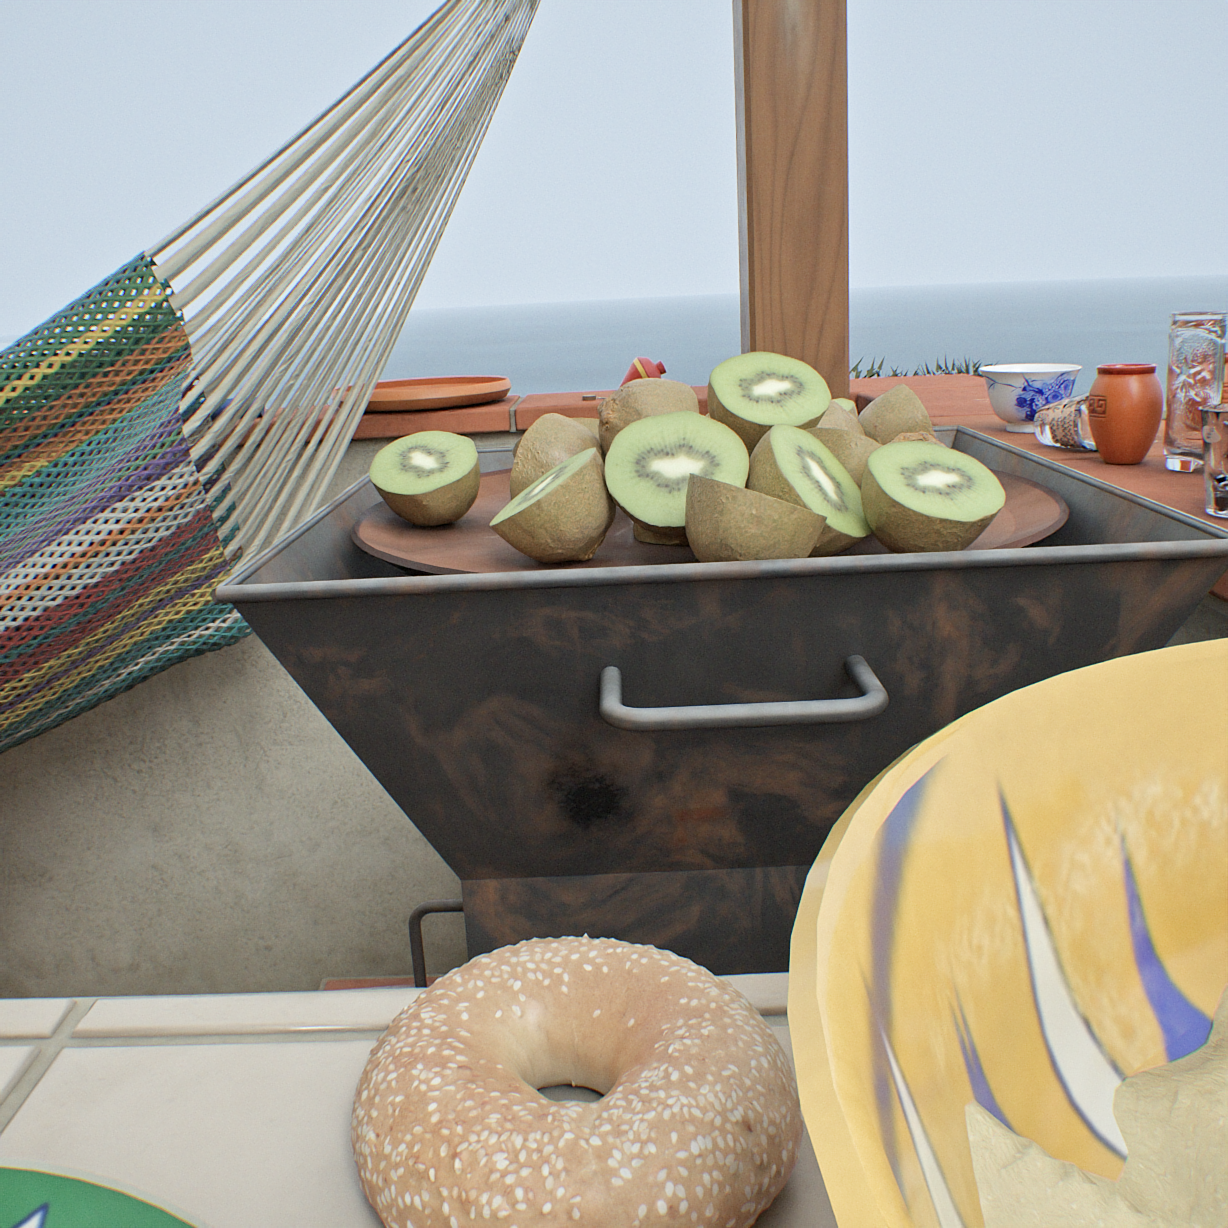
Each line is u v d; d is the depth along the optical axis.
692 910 0.515
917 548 0.467
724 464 0.486
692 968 0.245
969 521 0.455
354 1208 0.218
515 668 0.437
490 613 0.420
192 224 1.253
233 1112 0.246
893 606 0.421
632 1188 0.193
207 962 1.690
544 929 0.518
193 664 1.573
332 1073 0.258
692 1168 0.196
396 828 1.634
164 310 1.238
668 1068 0.212
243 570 0.436
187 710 1.590
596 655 0.433
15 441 1.257
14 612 1.218
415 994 0.287
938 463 0.483
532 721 0.453
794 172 1.254
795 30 1.217
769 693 0.446
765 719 0.387
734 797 0.482
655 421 0.494
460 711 0.450
